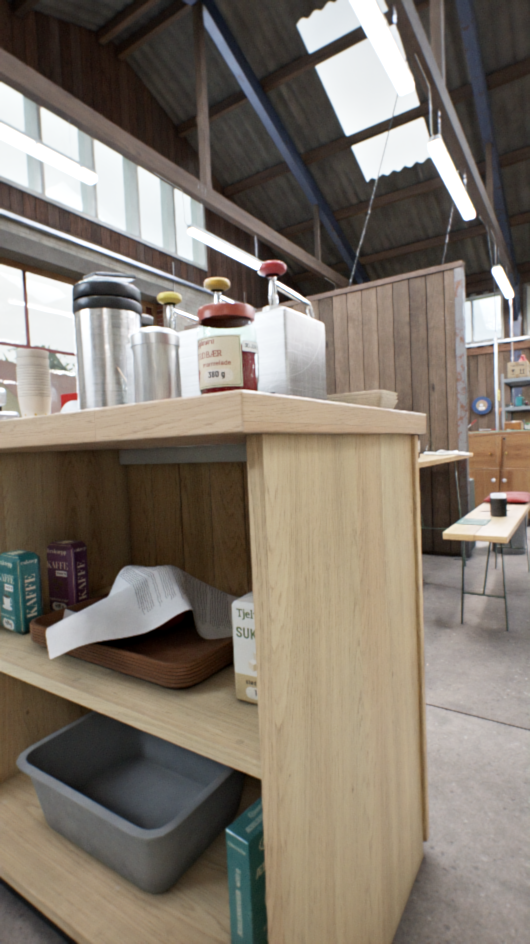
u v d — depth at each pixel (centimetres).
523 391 893.5
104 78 621.1
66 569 110.2
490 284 912.9
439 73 392.2
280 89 654.9
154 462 131.2
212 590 98.9
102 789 105.8
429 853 99.2
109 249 620.5
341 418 62.6
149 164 473.5
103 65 620.0
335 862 63.8
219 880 82.6
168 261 714.5
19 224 521.6
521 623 219.4
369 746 74.5
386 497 82.4
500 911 86.4
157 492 134.9
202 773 105.6
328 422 59.4
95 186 604.8
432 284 345.0
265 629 51.7
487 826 105.5
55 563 111.8
